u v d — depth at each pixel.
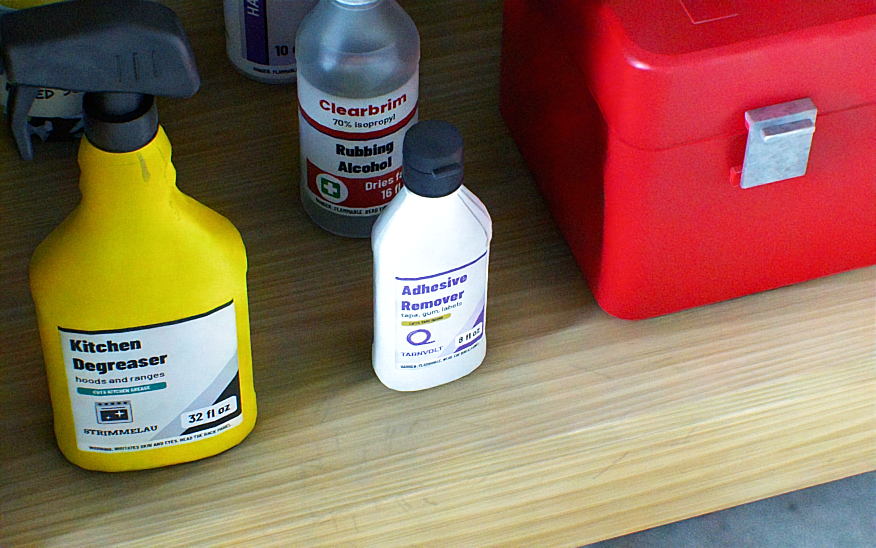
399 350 1.150
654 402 1.174
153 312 1.050
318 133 1.203
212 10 1.388
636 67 1.079
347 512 1.147
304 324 1.208
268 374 1.183
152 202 1.018
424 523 1.175
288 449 1.148
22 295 1.220
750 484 1.249
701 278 1.199
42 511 1.118
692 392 1.179
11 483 1.130
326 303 1.219
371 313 1.215
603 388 1.180
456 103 1.333
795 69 1.103
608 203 1.158
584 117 1.164
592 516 1.221
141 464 1.130
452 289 1.126
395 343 1.148
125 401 1.093
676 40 1.086
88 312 1.043
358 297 1.223
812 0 1.108
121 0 0.956
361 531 1.162
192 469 1.138
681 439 1.195
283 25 1.308
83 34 0.944
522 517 1.200
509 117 1.303
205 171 1.289
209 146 1.304
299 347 1.197
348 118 1.185
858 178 1.181
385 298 1.127
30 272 1.059
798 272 1.223
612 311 1.207
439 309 1.133
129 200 1.012
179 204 1.037
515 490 1.180
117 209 1.016
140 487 1.130
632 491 1.216
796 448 1.237
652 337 1.206
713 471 1.227
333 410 1.167
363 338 1.202
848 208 1.196
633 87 1.089
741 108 1.111
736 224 1.176
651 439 1.186
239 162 1.295
